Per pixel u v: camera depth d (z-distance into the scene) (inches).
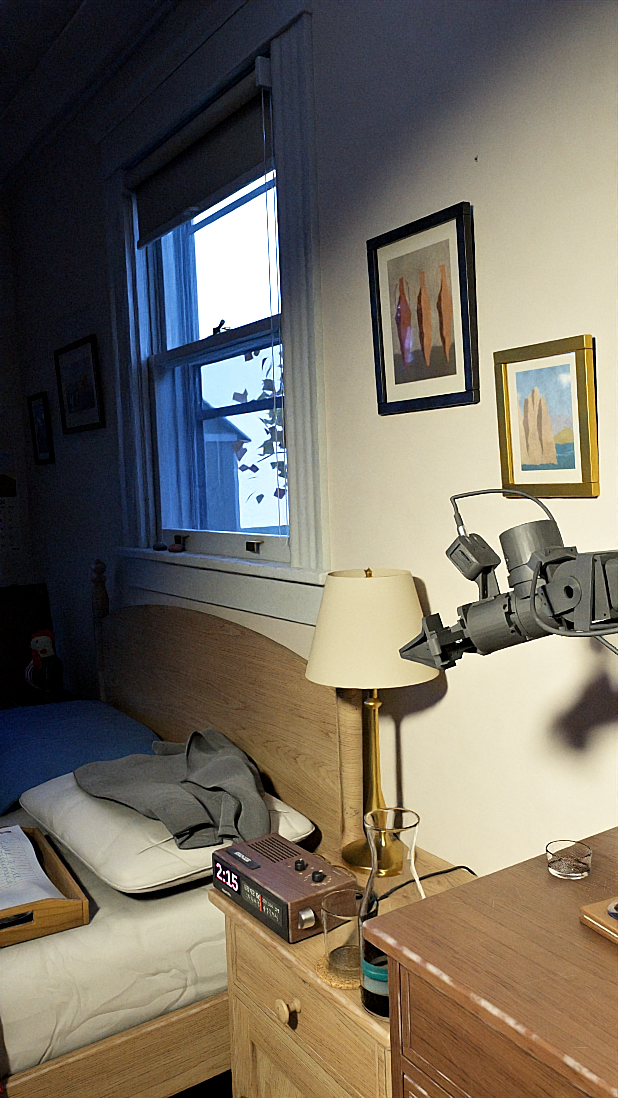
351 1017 46.35
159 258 104.52
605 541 50.82
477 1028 34.69
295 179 73.07
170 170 94.33
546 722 55.64
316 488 73.74
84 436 121.88
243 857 58.21
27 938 60.36
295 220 73.55
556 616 34.60
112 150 103.80
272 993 55.26
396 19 62.23
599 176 49.31
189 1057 62.86
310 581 73.91
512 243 54.91
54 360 126.35
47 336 131.68
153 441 105.65
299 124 71.99
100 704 105.24
